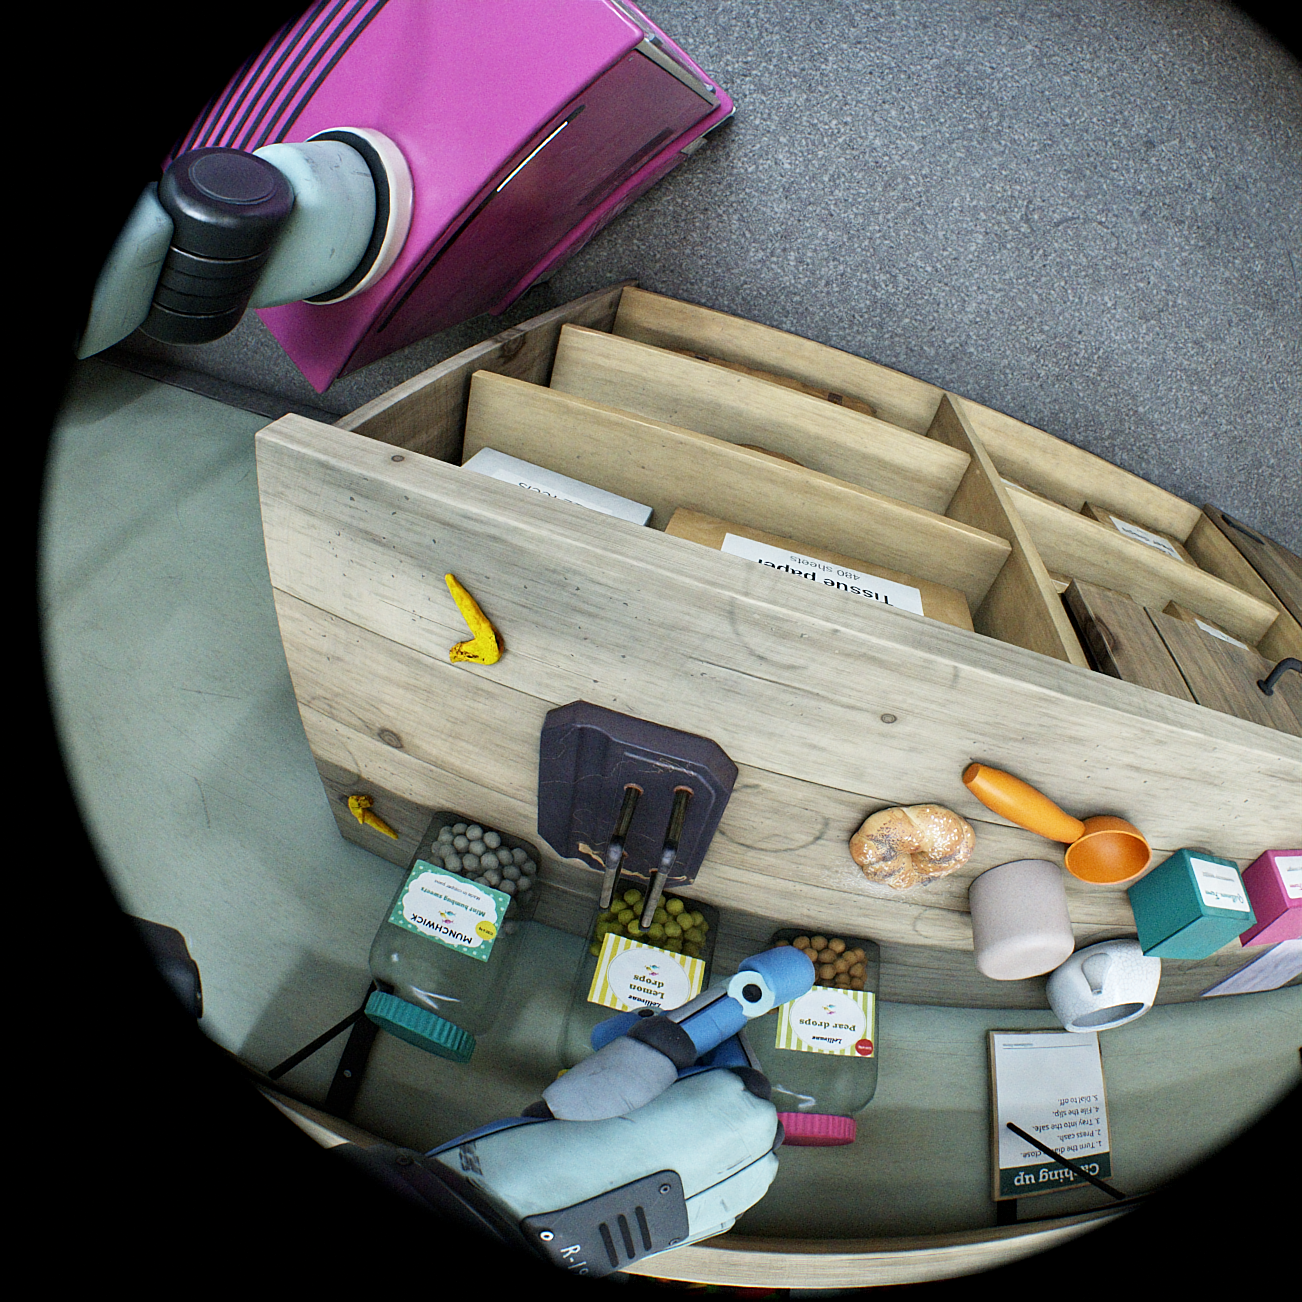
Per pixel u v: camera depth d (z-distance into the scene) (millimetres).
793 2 791
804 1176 429
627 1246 77
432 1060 423
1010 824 432
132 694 548
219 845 484
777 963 159
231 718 618
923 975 585
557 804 433
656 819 422
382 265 491
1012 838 442
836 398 1005
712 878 497
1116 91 802
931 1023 622
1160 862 459
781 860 474
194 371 1213
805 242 1039
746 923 537
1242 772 395
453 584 351
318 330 553
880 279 1062
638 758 389
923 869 427
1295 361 1005
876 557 647
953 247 1015
